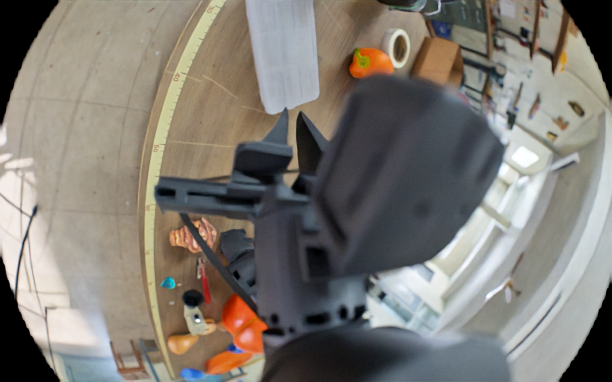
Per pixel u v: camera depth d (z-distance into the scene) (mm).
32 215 279
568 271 646
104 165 668
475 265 5361
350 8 283
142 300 1180
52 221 461
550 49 597
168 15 521
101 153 631
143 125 744
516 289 1921
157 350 1325
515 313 1503
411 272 7130
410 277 6724
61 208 508
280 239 90
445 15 1178
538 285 1328
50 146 364
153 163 235
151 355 1279
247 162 103
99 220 738
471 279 4888
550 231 1659
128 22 407
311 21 264
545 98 1316
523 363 608
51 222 454
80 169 561
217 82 240
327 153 51
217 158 305
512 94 2027
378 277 5718
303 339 57
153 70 640
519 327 968
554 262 1181
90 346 769
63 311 521
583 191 881
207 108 252
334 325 70
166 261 327
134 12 395
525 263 2106
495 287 2735
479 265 5022
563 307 547
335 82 373
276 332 83
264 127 333
